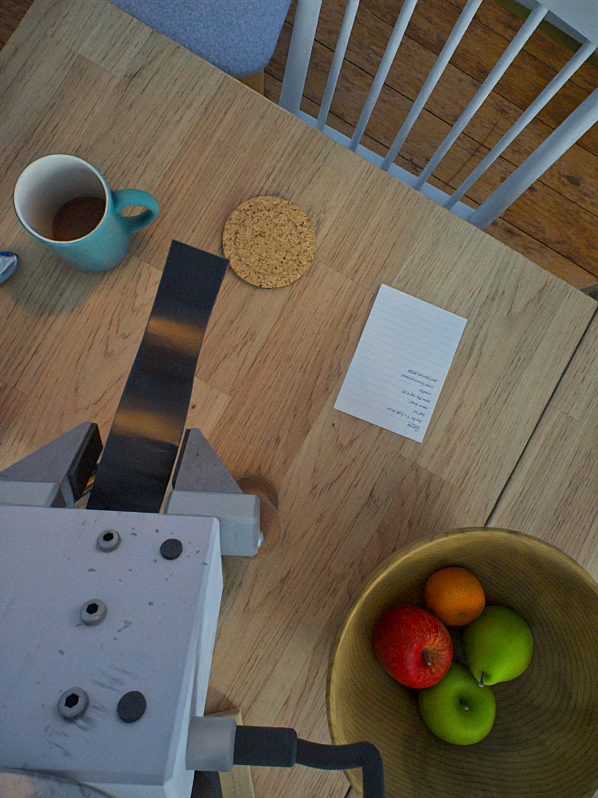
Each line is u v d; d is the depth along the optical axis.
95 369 0.548
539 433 0.595
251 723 0.549
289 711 0.553
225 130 0.573
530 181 0.759
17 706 0.116
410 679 0.492
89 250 0.483
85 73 0.561
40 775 0.104
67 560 0.144
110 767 0.108
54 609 0.133
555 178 1.420
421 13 1.402
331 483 0.568
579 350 0.604
